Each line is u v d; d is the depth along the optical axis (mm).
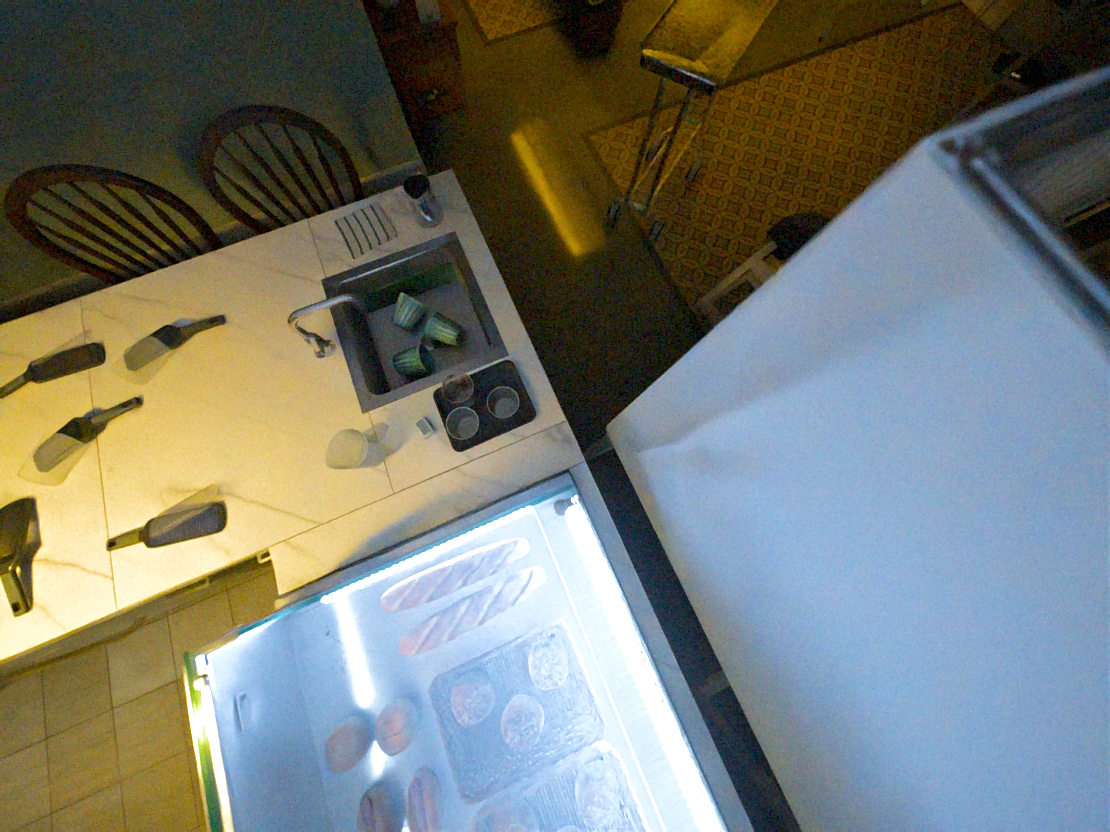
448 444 863
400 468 850
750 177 2169
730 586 538
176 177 1701
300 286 973
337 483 843
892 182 165
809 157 2202
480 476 843
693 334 1920
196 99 1482
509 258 2047
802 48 2428
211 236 1204
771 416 304
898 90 2328
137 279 984
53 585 794
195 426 880
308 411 886
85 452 867
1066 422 143
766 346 278
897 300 182
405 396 891
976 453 176
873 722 341
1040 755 206
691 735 714
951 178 147
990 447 170
